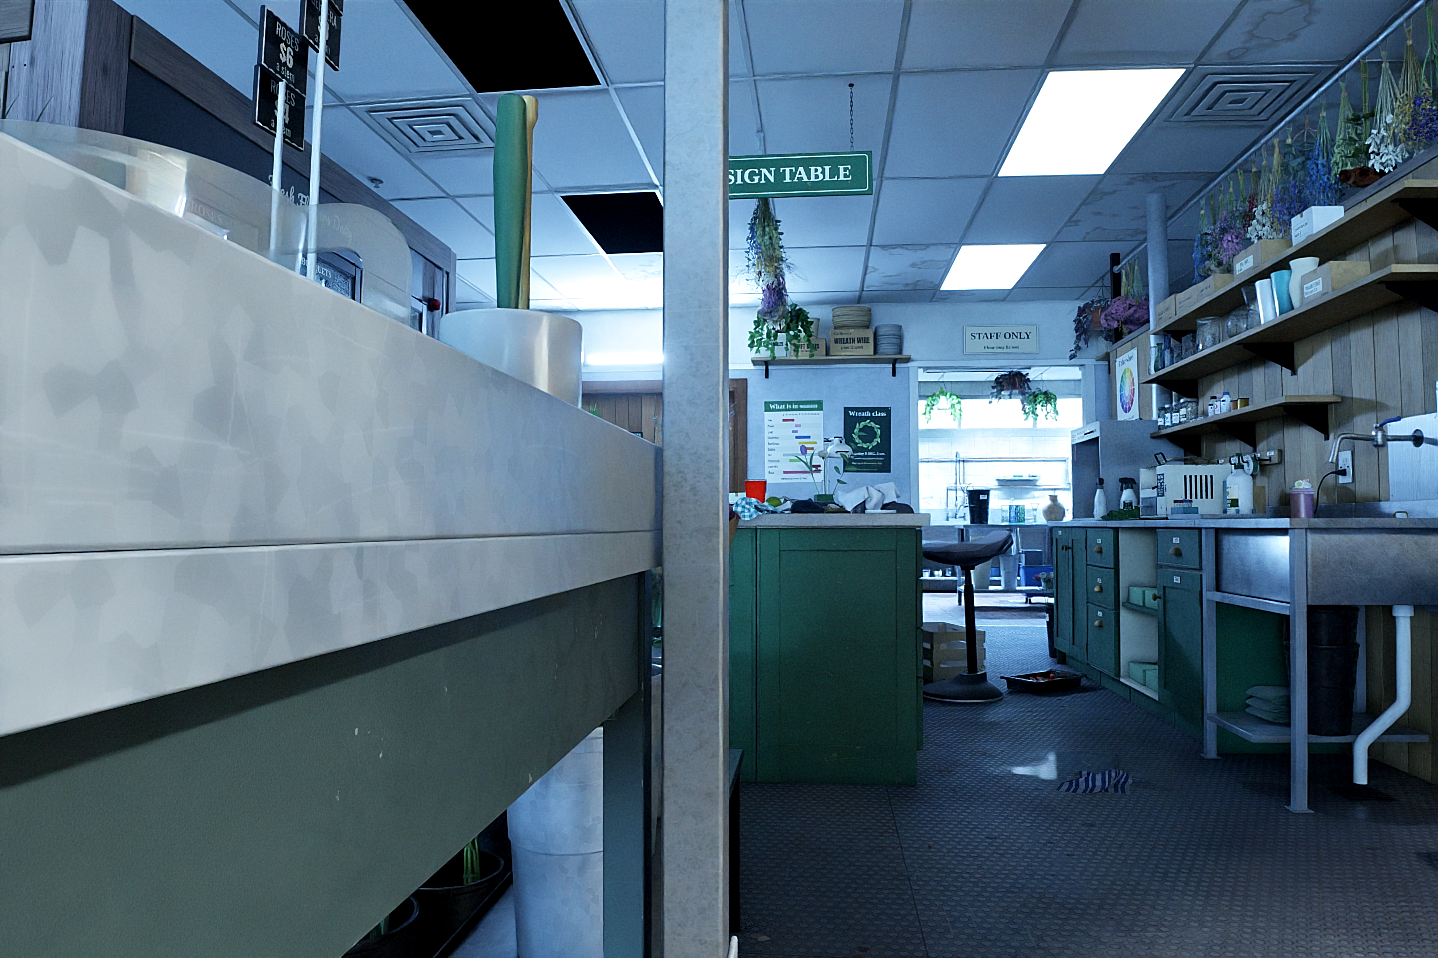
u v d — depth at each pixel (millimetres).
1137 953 1784
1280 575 2845
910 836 2508
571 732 541
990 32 3448
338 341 251
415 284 5098
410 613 295
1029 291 7382
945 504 11996
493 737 411
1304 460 3732
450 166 4786
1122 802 2785
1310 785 2912
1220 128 4251
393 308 4770
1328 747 3309
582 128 4334
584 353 8087
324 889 267
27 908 162
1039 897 2076
